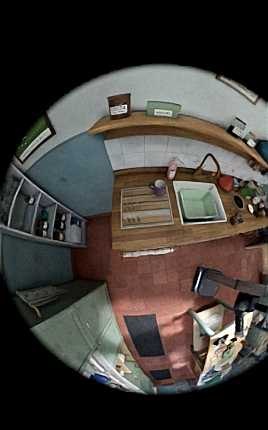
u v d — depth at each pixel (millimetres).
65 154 331
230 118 237
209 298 1397
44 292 323
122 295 1266
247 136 318
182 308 1315
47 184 456
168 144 502
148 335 1105
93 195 905
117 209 639
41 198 501
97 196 945
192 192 823
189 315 1289
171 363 856
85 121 201
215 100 149
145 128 361
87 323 481
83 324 421
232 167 689
